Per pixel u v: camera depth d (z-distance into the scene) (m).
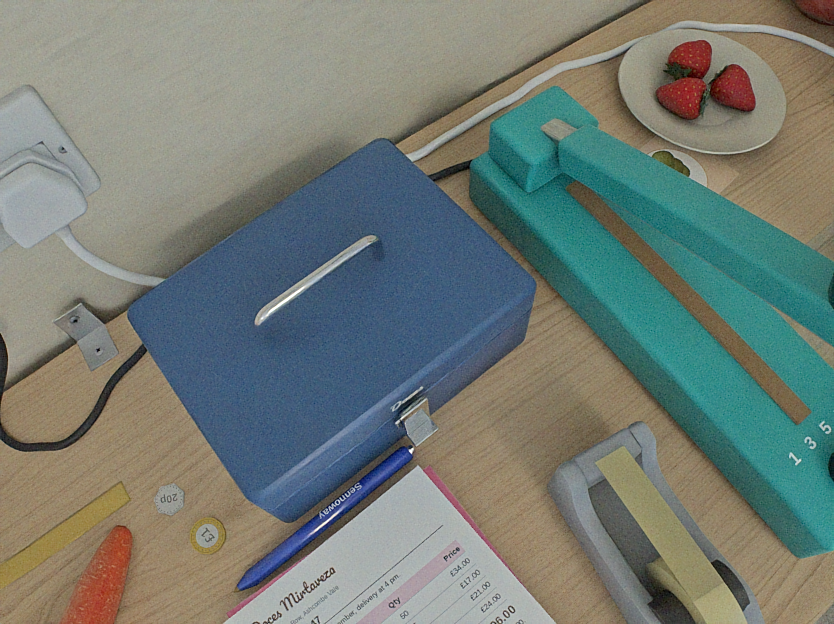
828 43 0.552
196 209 0.466
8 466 0.430
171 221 0.460
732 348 0.379
